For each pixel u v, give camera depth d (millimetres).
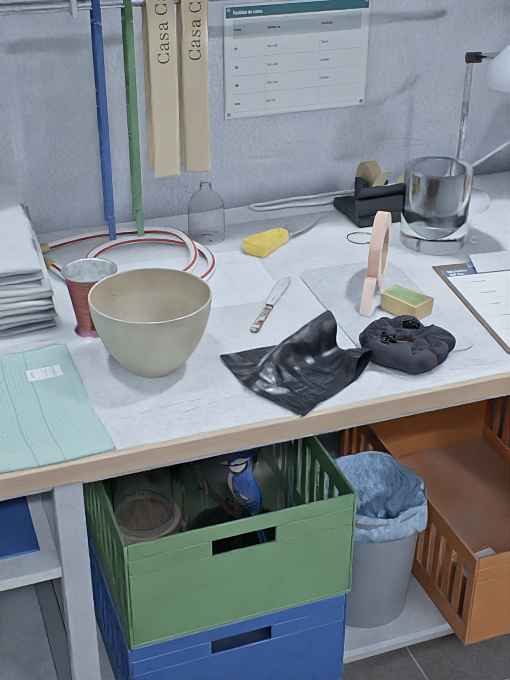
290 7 1978
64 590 1494
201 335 1517
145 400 1487
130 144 1750
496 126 2271
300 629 1828
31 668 1961
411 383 1531
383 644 2029
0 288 1598
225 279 1829
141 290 1603
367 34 2059
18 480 1337
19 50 1846
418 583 2165
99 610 1999
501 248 1950
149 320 1613
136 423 1436
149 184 2052
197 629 1741
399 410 1508
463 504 2381
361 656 2039
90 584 1501
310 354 1579
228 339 1643
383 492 2102
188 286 1586
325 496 1948
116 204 2048
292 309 1732
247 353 1599
